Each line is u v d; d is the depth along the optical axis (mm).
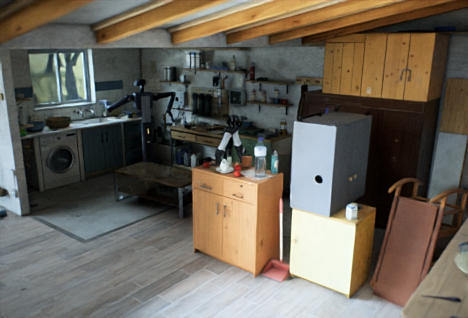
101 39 2930
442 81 4932
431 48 4427
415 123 4691
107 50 7513
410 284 3693
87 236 4967
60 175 6598
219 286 3969
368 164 5115
